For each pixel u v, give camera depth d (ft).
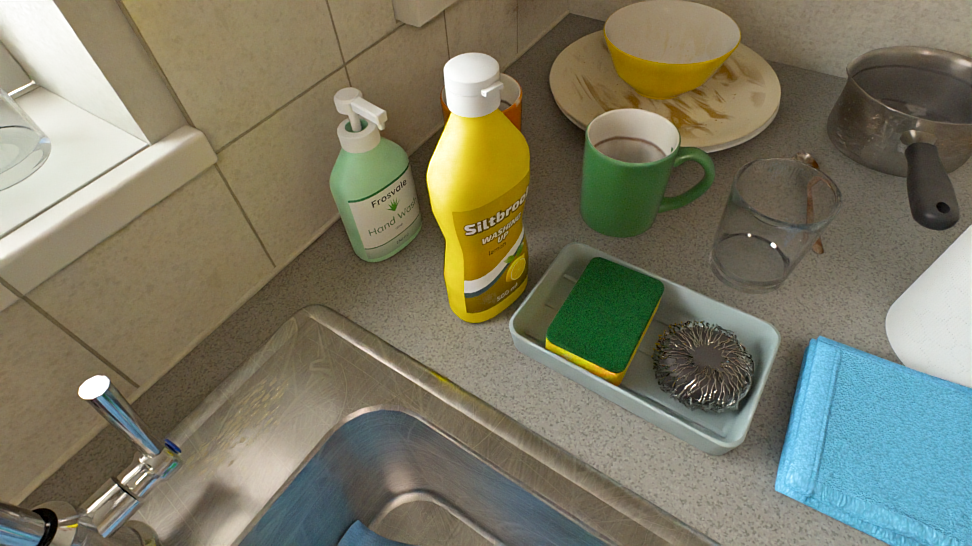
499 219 1.221
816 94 2.095
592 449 1.259
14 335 1.108
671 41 2.138
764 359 1.314
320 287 1.621
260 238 1.563
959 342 1.197
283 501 1.256
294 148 1.532
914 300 1.314
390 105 1.809
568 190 1.830
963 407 1.189
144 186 1.159
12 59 1.348
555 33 2.522
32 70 1.343
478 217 1.166
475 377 1.397
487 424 1.303
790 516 1.143
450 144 1.076
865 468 1.125
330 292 1.607
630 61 1.856
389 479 1.638
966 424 1.165
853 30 2.033
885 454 1.144
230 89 1.289
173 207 1.290
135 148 1.193
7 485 1.229
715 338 1.286
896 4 1.909
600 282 1.416
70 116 1.292
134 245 1.247
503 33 2.227
